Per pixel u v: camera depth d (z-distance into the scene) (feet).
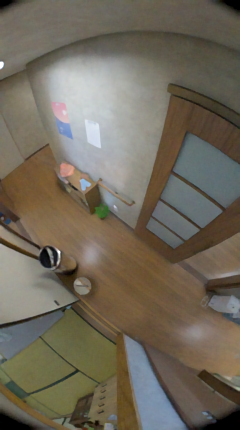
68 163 7.312
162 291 5.966
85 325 5.080
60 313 5.141
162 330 4.917
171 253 5.924
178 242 5.004
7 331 3.996
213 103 1.334
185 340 4.465
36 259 5.489
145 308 5.566
